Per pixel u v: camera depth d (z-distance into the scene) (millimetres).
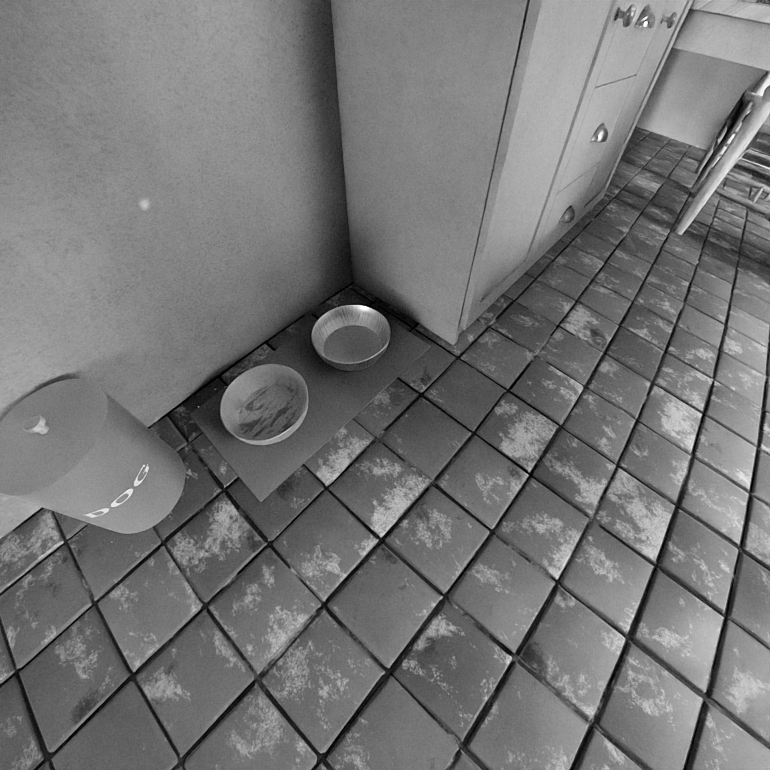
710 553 618
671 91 2122
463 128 533
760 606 557
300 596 570
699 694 486
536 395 842
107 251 500
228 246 674
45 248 432
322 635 535
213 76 473
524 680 502
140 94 419
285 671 501
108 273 519
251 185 635
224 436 745
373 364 878
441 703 483
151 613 536
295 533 635
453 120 535
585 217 1403
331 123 685
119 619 525
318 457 731
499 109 477
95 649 495
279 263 806
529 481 713
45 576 553
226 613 546
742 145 1054
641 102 1047
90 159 418
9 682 456
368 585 587
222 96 500
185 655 503
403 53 511
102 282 519
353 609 562
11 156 353
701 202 1246
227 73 485
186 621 537
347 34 548
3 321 434
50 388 498
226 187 598
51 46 327
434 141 584
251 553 608
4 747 409
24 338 466
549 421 799
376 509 670
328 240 889
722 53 955
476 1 401
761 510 669
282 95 572
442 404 819
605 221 1395
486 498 688
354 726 462
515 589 587
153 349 663
